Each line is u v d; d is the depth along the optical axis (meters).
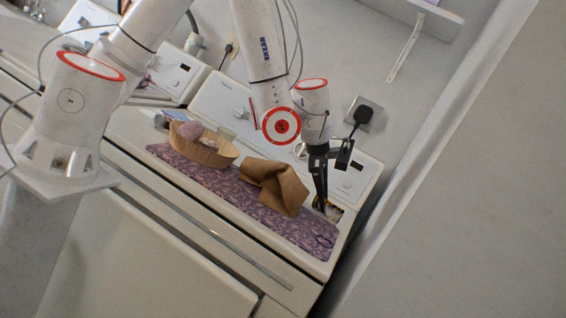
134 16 0.730
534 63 0.540
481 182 0.576
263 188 0.909
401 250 0.625
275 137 0.714
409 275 0.624
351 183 1.216
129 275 0.821
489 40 0.843
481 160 0.574
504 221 0.571
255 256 0.749
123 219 0.811
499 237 0.576
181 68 1.401
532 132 0.549
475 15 1.269
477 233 0.585
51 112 0.621
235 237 0.760
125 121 0.935
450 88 1.103
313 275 0.712
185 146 0.881
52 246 0.722
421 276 0.618
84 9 1.525
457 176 0.586
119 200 0.819
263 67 0.671
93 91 0.623
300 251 0.738
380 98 1.394
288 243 0.745
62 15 1.838
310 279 0.719
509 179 0.564
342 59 1.425
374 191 1.433
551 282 0.559
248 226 0.745
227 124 1.323
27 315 0.768
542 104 0.541
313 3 1.440
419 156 0.851
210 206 0.770
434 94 1.334
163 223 0.837
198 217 0.783
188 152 0.886
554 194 0.547
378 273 0.641
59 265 0.886
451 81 1.222
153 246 0.793
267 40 0.657
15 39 1.080
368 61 1.395
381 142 1.408
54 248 0.730
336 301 0.780
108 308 0.849
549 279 0.559
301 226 0.847
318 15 1.439
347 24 1.407
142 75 0.790
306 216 0.923
